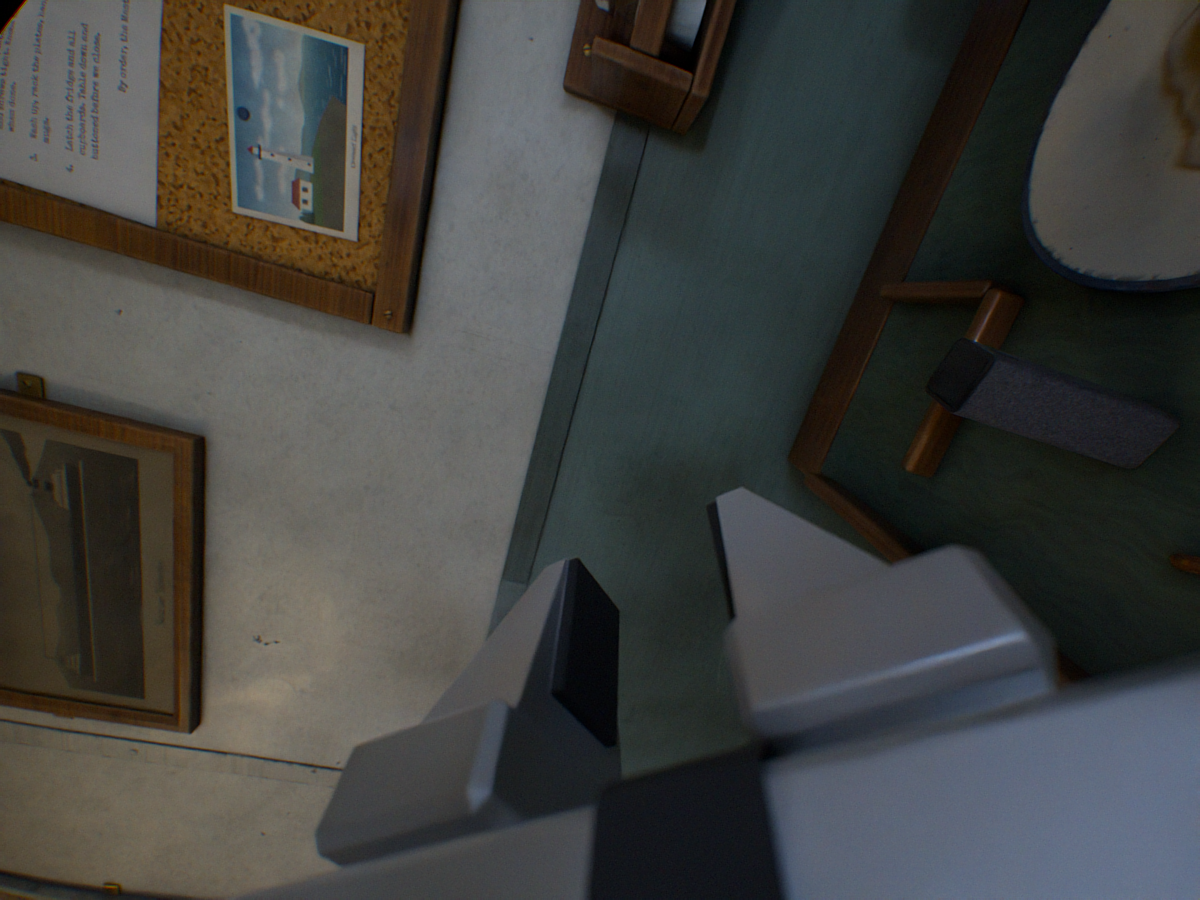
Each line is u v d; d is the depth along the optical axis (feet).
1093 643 0.747
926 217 1.395
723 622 2.115
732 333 1.697
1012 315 1.013
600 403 1.752
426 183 1.439
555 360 1.678
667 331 1.681
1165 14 0.847
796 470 1.890
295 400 1.680
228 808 2.304
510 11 1.355
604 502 1.885
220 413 1.679
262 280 1.488
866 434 1.421
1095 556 0.773
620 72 1.198
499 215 1.526
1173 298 0.758
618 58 1.155
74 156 1.372
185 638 1.911
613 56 1.153
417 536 1.885
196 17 1.287
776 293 1.660
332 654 2.046
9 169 1.371
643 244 1.581
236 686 2.070
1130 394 0.782
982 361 0.674
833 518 1.973
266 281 1.489
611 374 1.719
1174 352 0.739
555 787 0.183
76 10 1.260
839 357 1.671
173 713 2.045
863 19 1.411
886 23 1.418
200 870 2.433
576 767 0.200
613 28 1.348
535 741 0.183
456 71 1.393
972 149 1.280
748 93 1.456
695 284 1.634
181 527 1.754
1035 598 0.846
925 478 1.159
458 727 0.174
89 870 2.386
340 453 1.754
